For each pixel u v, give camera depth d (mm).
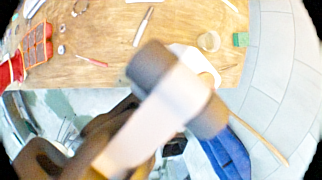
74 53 247
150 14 239
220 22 285
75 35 222
